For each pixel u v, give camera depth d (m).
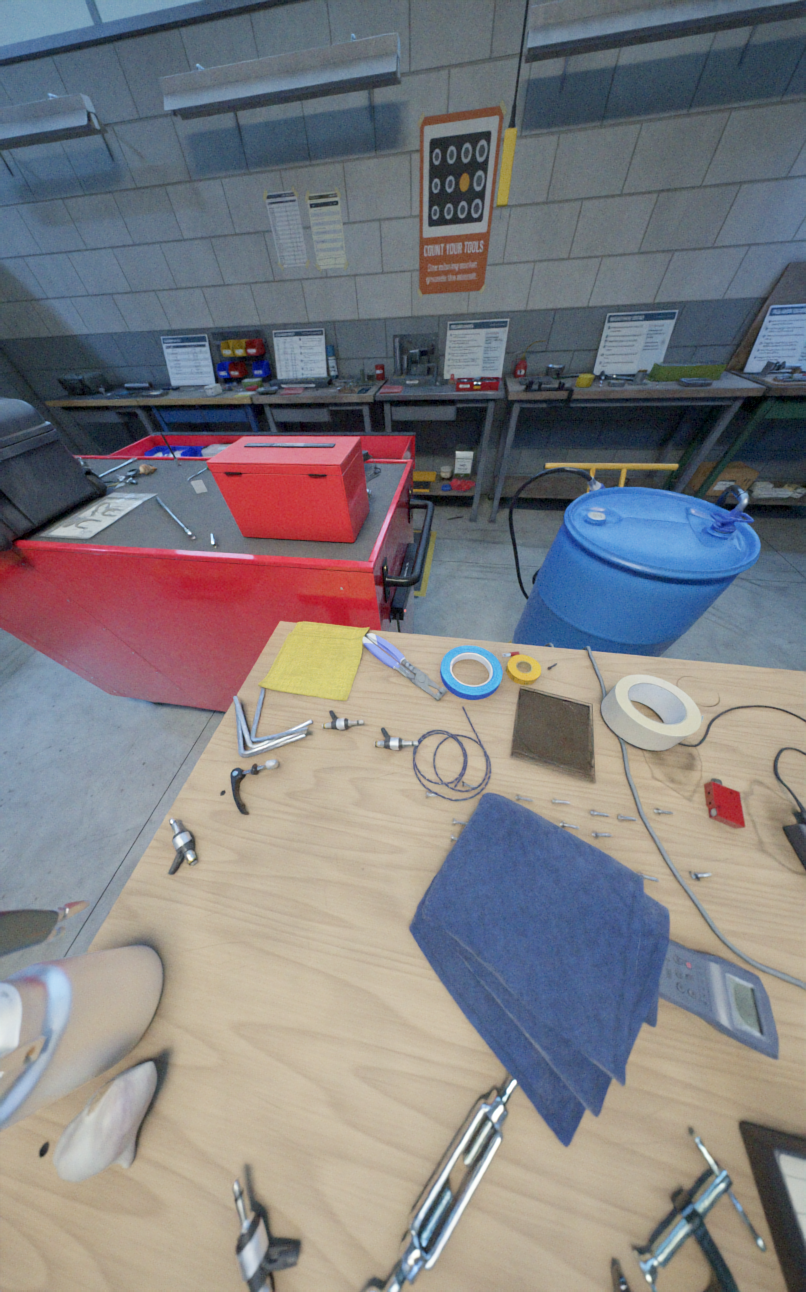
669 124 1.490
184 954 0.349
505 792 0.442
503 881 0.352
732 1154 0.256
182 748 1.461
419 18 1.399
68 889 1.129
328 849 0.407
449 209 1.779
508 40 1.404
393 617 0.861
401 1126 0.271
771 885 0.364
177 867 0.398
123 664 1.161
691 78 1.403
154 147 1.782
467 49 1.434
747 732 0.482
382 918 0.361
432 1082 0.285
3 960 1.014
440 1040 0.301
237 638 0.877
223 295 2.218
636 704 0.521
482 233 1.825
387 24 1.420
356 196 1.798
